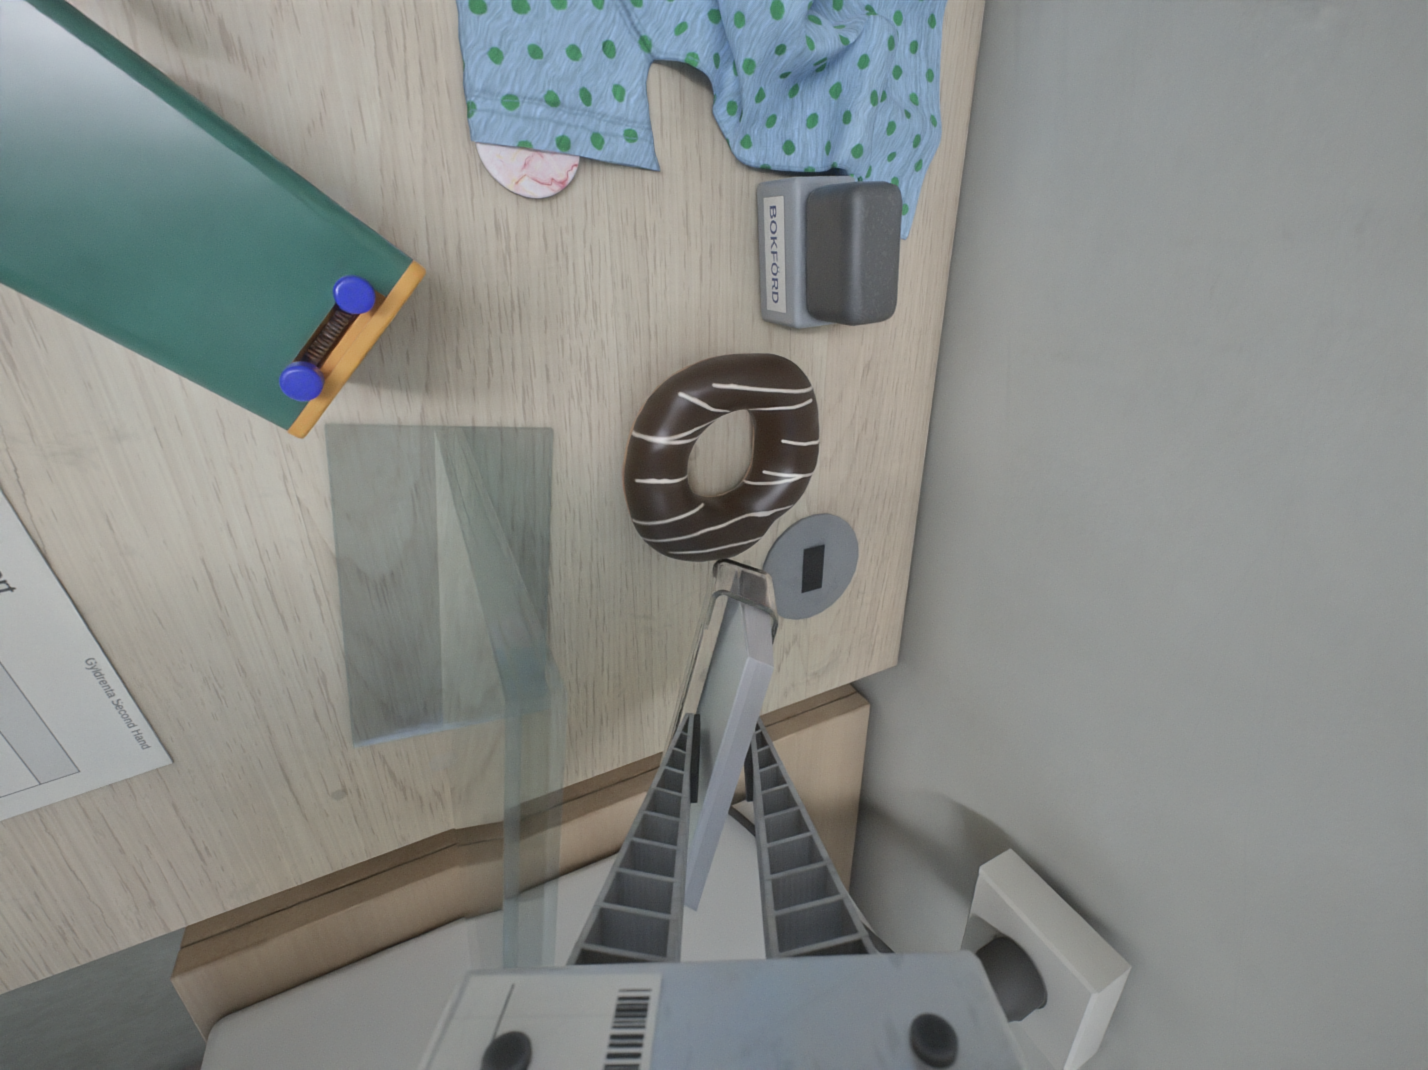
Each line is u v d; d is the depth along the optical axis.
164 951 1.025
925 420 0.409
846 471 0.392
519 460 0.293
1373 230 0.214
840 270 0.257
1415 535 0.218
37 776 0.246
